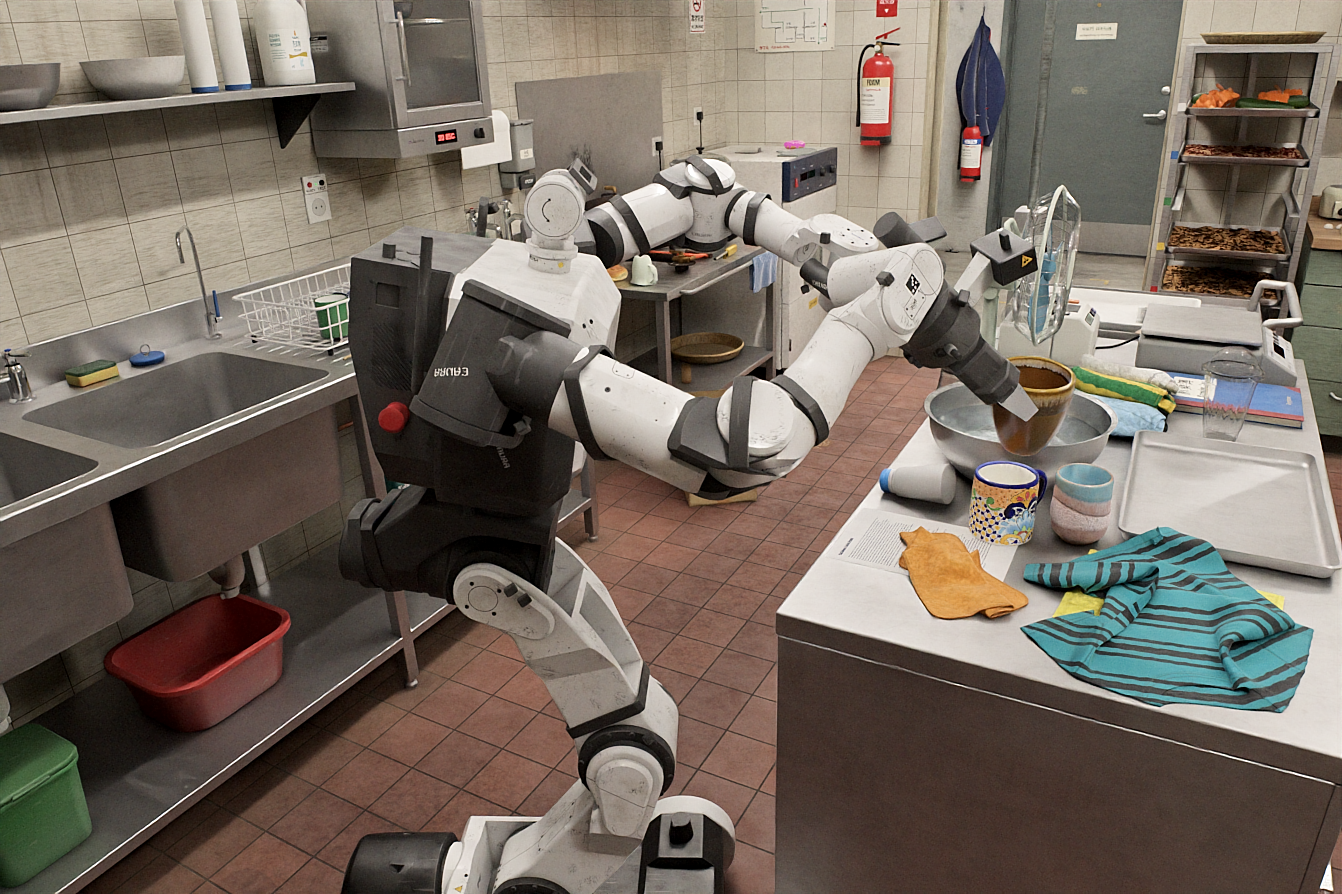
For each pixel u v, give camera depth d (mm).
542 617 1239
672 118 4412
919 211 4574
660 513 3374
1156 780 1029
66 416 2034
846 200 4733
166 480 1790
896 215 1033
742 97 4800
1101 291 2558
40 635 1624
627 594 2887
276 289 2626
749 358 4342
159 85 2036
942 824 1198
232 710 2150
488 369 913
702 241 1487
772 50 4631
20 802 1670
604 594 1390
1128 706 1014
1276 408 1720
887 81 4291
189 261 2397
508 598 1230
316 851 1987
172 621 2271
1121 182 6666
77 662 2299
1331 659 1061
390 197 2964
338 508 2984
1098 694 1028
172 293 2370
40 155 2037
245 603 2332
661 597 2864
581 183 1080
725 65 4781
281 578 2717
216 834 2038
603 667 1307
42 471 1821
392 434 1132
